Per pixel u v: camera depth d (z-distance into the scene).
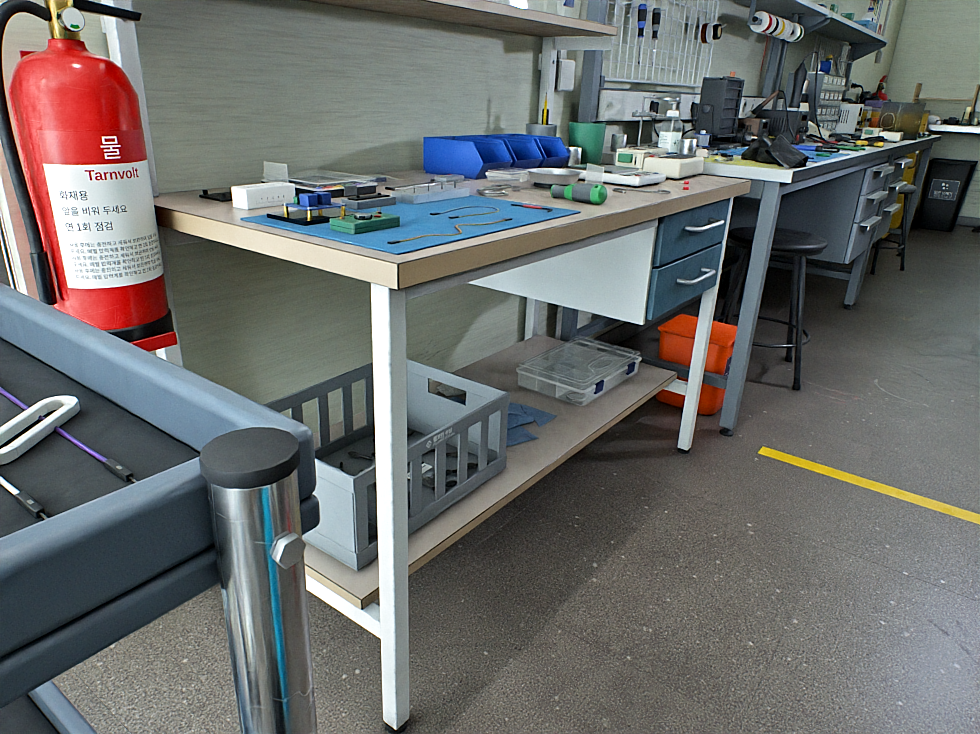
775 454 1.907
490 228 0.914
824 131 3.033
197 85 1.109
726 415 1.979
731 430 2.017
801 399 2.267
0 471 0.211
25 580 0.144
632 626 1.268
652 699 1.116
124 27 0.965
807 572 1.433
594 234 1.063
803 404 2.231
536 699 1.107
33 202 0.888
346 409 1.360
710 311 1.730
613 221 1.103
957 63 5.529
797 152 1.715
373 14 1.353
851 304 3.268
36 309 0.289
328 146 1.348
